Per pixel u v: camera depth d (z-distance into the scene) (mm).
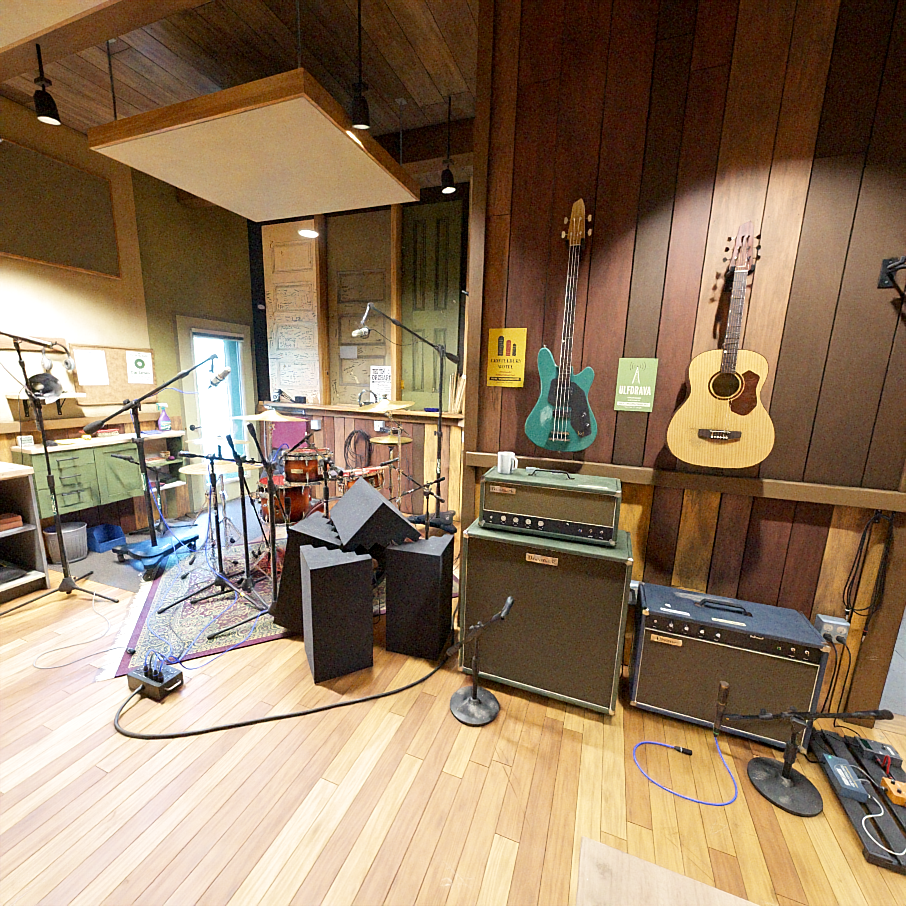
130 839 1361
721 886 1280
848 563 1827
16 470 2620
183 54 2411
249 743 1724
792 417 1811
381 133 3146
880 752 1674
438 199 4013
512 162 2038
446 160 2770
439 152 3035
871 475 1747
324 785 1558
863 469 1754
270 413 2685
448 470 4366
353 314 4505
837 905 1242
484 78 1997
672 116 1783
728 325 1704
